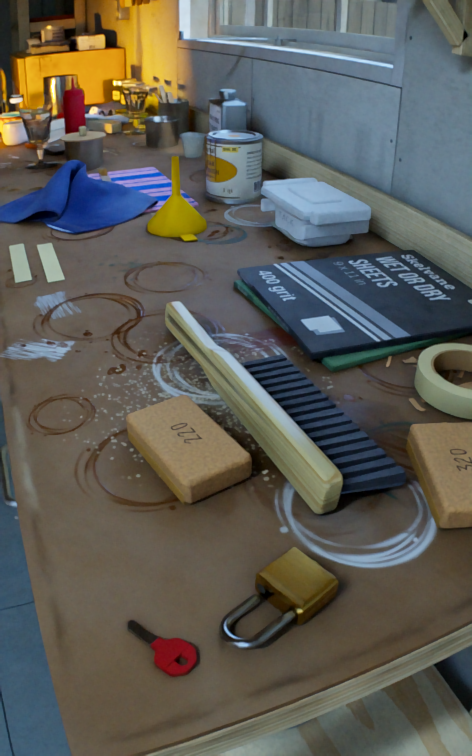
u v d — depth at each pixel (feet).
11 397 1.946
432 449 1.636
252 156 3.570
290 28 4.428
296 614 1.238
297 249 3.066
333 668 1.172
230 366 1.873
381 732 3.091
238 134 3.670
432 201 2.894
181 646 1.199
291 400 1.835
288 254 3.005
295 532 1.491
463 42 2.252
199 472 1.549
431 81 2.651
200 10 5.630
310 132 3.830
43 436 1.783
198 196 3.831
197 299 2.563
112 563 1.396
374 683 1.232
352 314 2.347
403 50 2.767
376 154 3.229
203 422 1.723
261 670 1.171
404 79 2.829
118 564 1.394
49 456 1.708
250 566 1.400
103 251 3.019
